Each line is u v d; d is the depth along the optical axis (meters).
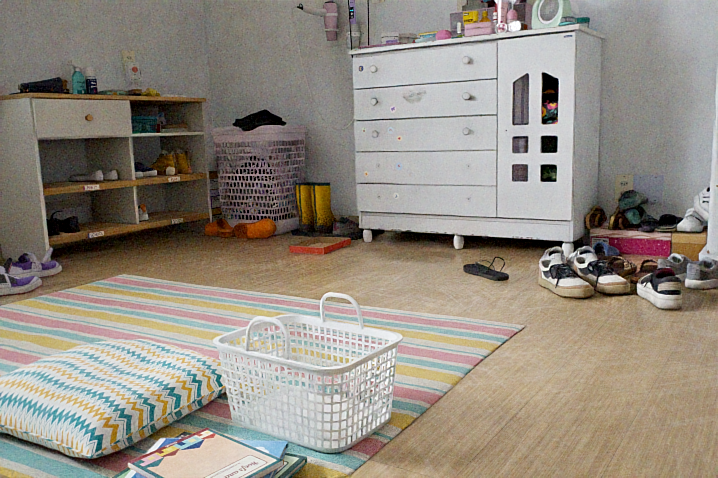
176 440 1.125
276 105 3.921
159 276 2.635
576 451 1.121
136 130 3.370
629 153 2.894
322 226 3.486
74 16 3.395
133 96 3.241
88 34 3.466
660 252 2.683
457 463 1.094
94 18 3.489
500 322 1.856
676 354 1.566
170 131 3.546
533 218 2.752
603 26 2.873
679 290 1.920
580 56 2.613
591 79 2.766
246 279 2.526
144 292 2.342
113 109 3.156
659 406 1.286
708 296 2.064
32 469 1.113
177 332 1.861
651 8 2.761
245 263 2.838
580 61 2.617
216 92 4.167
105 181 3.266
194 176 3.625
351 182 3.714
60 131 2.940
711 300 2.018
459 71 2.829
